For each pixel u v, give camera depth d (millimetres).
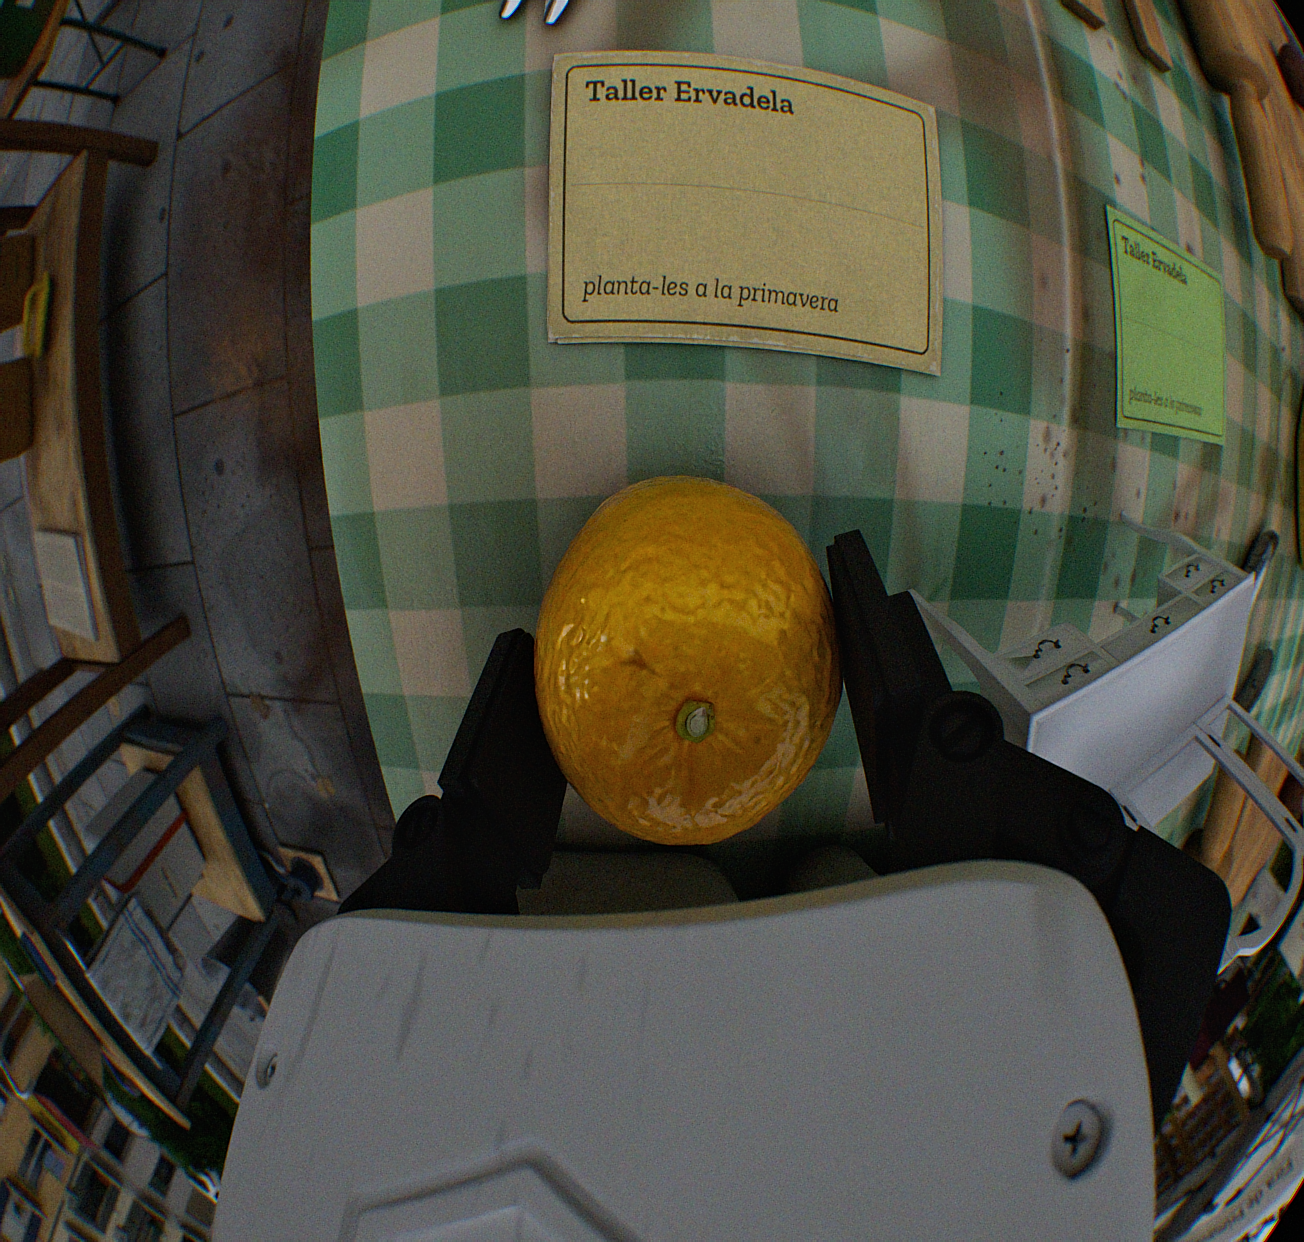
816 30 83
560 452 123
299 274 716
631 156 97
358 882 1189
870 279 103
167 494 851
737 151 95
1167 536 96
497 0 82
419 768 155
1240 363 88
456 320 112
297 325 747
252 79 553
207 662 989
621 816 96
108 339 714
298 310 738
